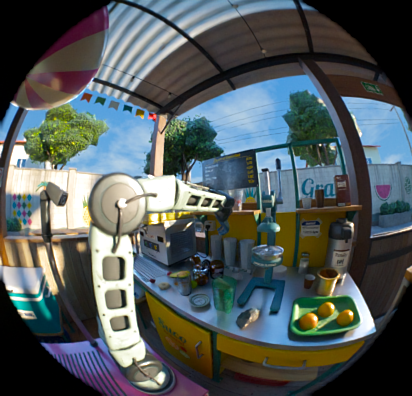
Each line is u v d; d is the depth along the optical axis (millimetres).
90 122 3821
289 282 499
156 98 1604
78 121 3258
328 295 290
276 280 518
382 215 1768
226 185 942
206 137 5082
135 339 146
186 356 394
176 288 555
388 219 1428
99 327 129
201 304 427
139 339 156
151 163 1715
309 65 480
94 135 4637
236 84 1359
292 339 175
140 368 95
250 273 675
